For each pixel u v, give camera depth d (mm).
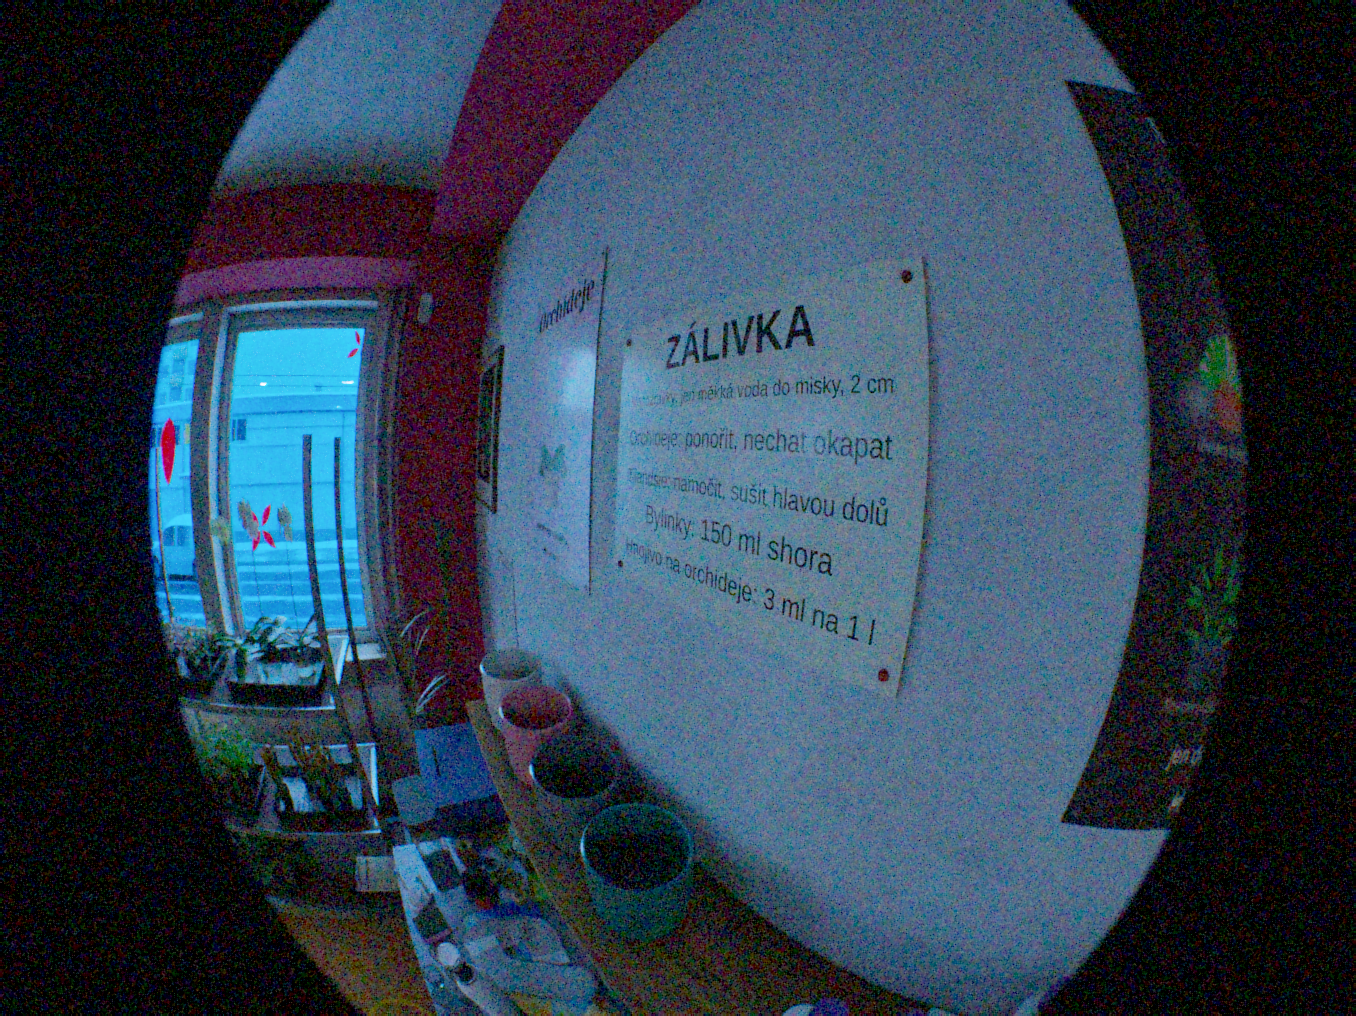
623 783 589
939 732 228
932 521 245
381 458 1424
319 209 718
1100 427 141
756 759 368
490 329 1332
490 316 1356
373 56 340
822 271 305
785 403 338
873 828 260
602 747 534
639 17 440
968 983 124
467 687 1470
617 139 590
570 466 674
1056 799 136
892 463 265
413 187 1044
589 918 324
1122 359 120
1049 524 175
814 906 294
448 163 765
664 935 316
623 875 402
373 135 646
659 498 476
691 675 444
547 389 770
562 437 703
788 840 330
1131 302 104
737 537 383
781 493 343
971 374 217
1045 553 177
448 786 823
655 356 480
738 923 338
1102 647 133
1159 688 80
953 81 173
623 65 571
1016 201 165
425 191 1092
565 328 705
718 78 385
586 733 689
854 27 228
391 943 548
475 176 872
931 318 237
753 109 346
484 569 1376
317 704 647
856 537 289
